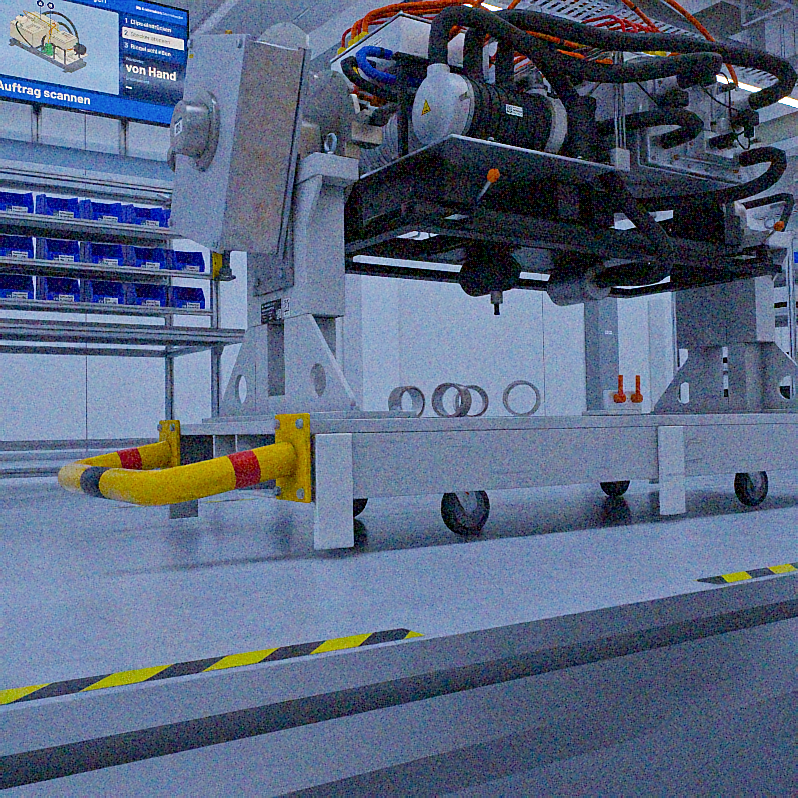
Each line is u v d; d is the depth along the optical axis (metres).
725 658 0.107
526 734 0.083
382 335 10.696
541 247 2.461
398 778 0.074
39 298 4.192
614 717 0.088
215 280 4.474
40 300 4.026
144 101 4.340
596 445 2.163
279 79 1.964
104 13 4.250
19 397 8.892
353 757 0.077
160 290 4.421
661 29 6.984
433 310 11.670
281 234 2.070
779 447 2.557
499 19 2.177
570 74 2.288
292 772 0.074
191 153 2.046
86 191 4.818
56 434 9.070
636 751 0.087
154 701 0.094
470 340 11.980
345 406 1.878
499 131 2.188
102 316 9.364
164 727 0.087
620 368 13.505
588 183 2.440
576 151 2.313
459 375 11.859
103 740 0.083
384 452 1.836
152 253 4.523
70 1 4.165
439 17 2.157
